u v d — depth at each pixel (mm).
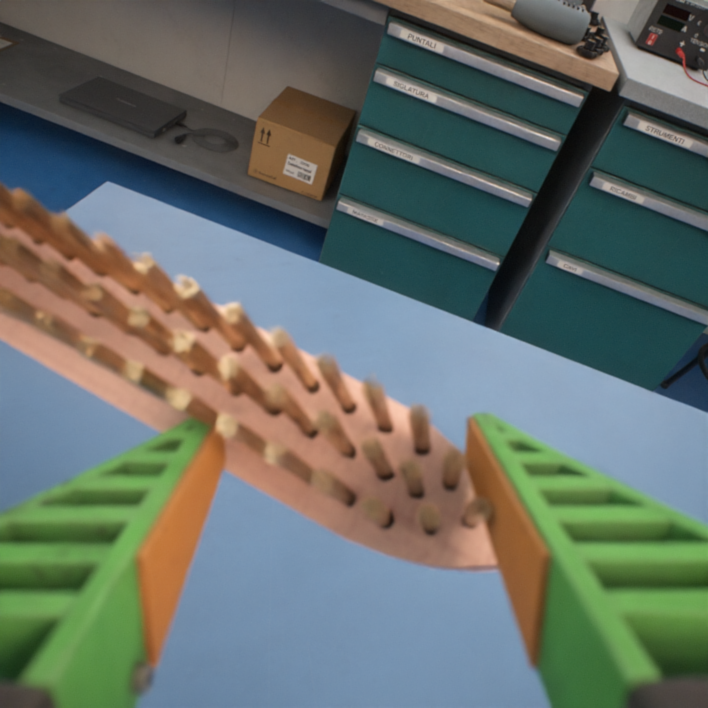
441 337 668
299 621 400
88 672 62
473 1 1490
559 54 1350
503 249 1692
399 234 1739
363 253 1802
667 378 2185
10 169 2003
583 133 1712
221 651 373
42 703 54
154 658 81
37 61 2219
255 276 655
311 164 1975
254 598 402
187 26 2279
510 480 97
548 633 78
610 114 1499
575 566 73
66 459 438
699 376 2255
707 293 1628
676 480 604
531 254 1791
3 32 2316
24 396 466
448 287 1802
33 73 2143
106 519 83
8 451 430
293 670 377
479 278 1761
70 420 462
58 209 1919
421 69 1472
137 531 80
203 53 2323
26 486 415
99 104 2054
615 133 1454
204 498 109
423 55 1453
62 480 425
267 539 436
